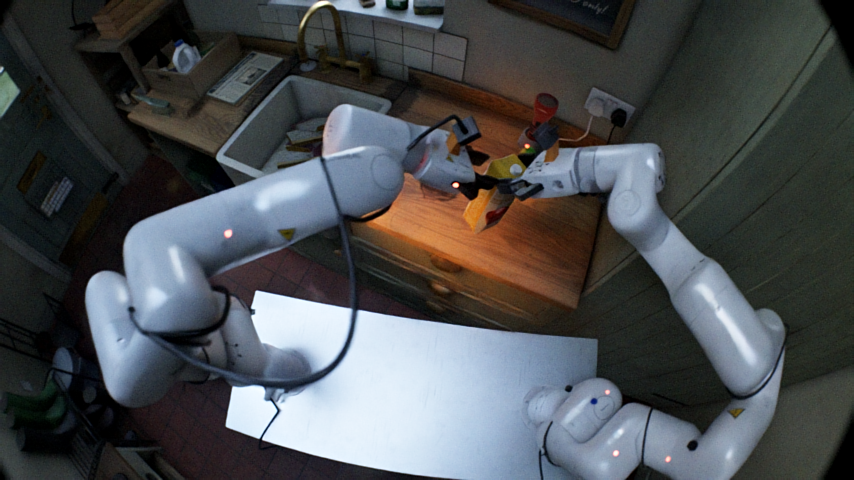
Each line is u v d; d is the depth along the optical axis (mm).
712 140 419
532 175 574
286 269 1865
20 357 1157
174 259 278
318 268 1869
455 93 1149
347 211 374
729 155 359
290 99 1310
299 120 1433
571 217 975
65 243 1682
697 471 264
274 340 864
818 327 402
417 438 768
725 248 465
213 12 1212
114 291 301
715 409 1056
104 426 1277
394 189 411
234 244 336
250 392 803
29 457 619
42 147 1253
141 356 247
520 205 989
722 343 282
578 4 685
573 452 442
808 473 349
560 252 929
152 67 1187
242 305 614
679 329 761
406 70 1162
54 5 836
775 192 317
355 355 853
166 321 251
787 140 249
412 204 988
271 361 607
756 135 292
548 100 909
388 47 1098
